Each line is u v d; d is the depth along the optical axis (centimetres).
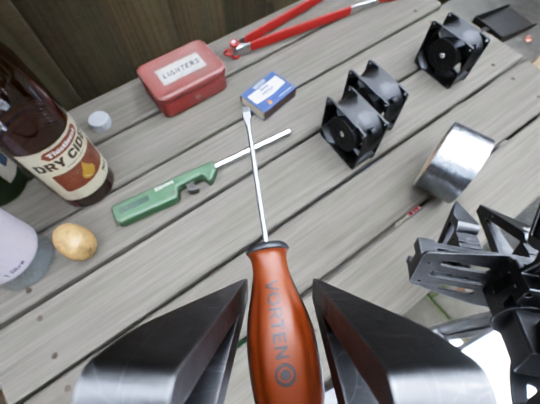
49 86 52.4
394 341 7.8
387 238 44.1
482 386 6.4
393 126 52.2
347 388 10.1
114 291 41.3
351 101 44.5
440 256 27.9
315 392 11.7
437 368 6.6
